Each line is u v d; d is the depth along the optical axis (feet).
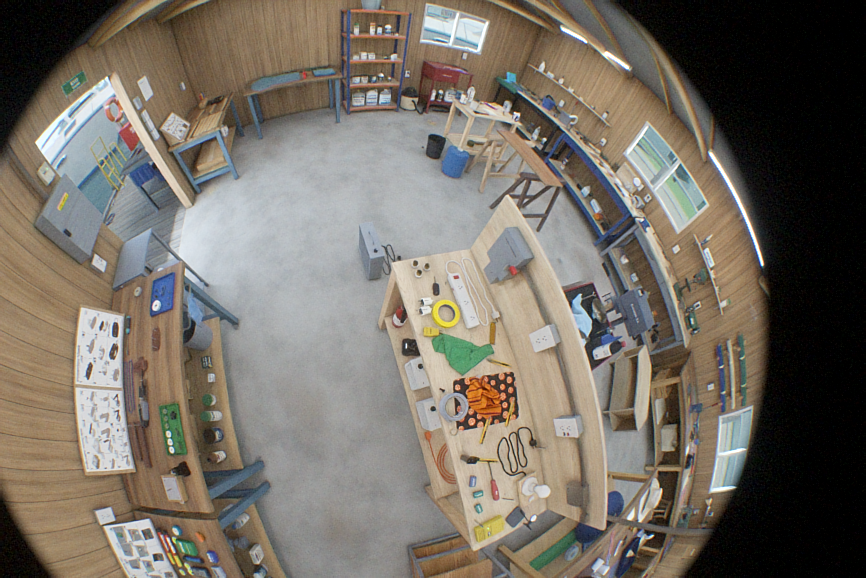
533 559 3.750
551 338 2.336
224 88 6.993
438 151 8.380
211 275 6.767
